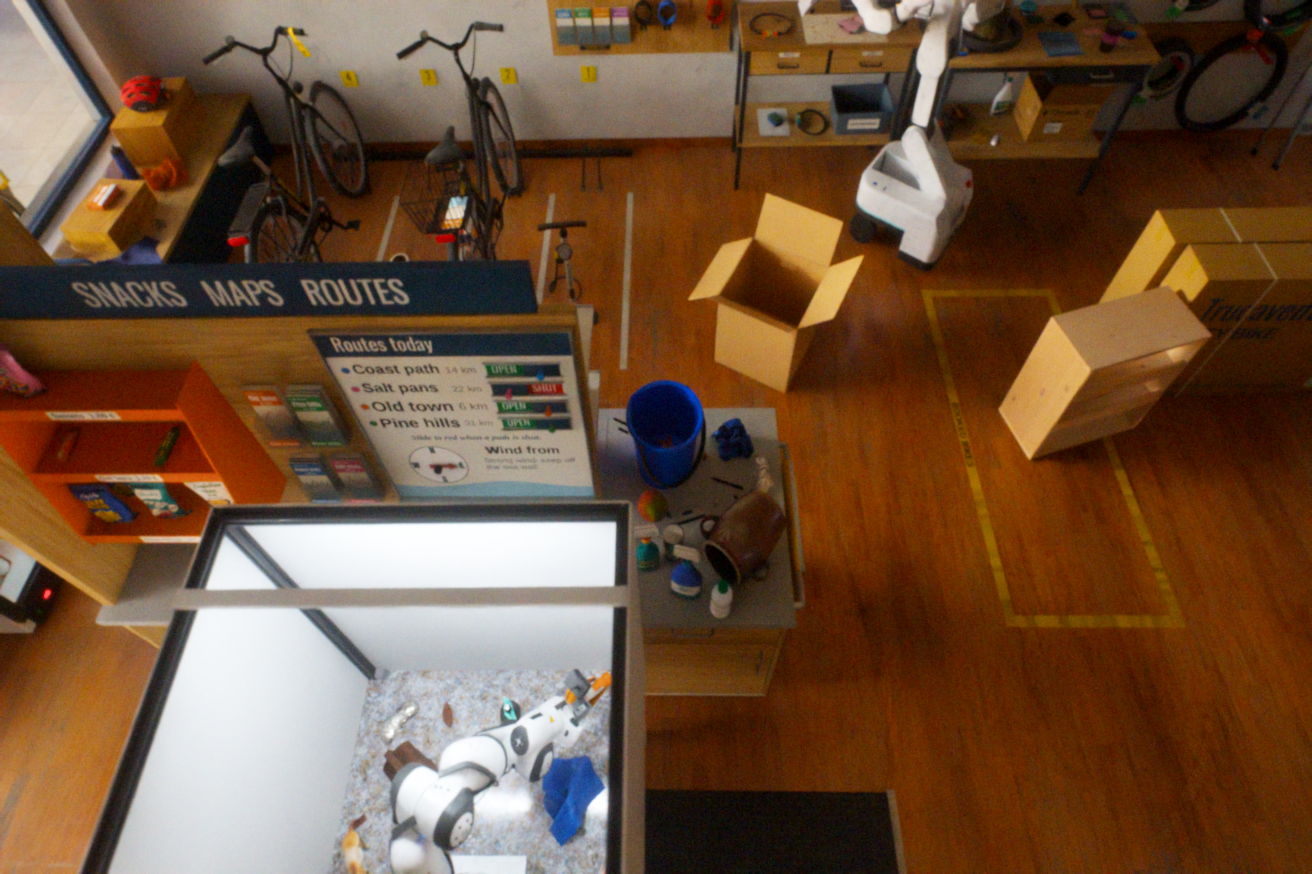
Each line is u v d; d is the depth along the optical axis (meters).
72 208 4.141
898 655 3.126
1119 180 4.712
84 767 2.974
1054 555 3.351
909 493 3.541
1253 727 2.937
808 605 3.255
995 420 3.753
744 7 4.222
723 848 2.755
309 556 1.777
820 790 2.855
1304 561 3.304
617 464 2.622
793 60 4.091
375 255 4.529
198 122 4.527
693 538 2.459
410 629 2.144
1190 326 3.205
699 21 4.348
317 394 1.986
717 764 2.915
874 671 3.093
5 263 1.992
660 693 2.961
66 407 1.902
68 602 3.358
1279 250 3.255
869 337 4.069
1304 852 2.703
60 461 2.069
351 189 4.657
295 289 1.734
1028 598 3.245
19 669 3.197
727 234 4.542
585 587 1.453
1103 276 4.268
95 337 1.863
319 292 1.740
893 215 4.160
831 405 3.830
